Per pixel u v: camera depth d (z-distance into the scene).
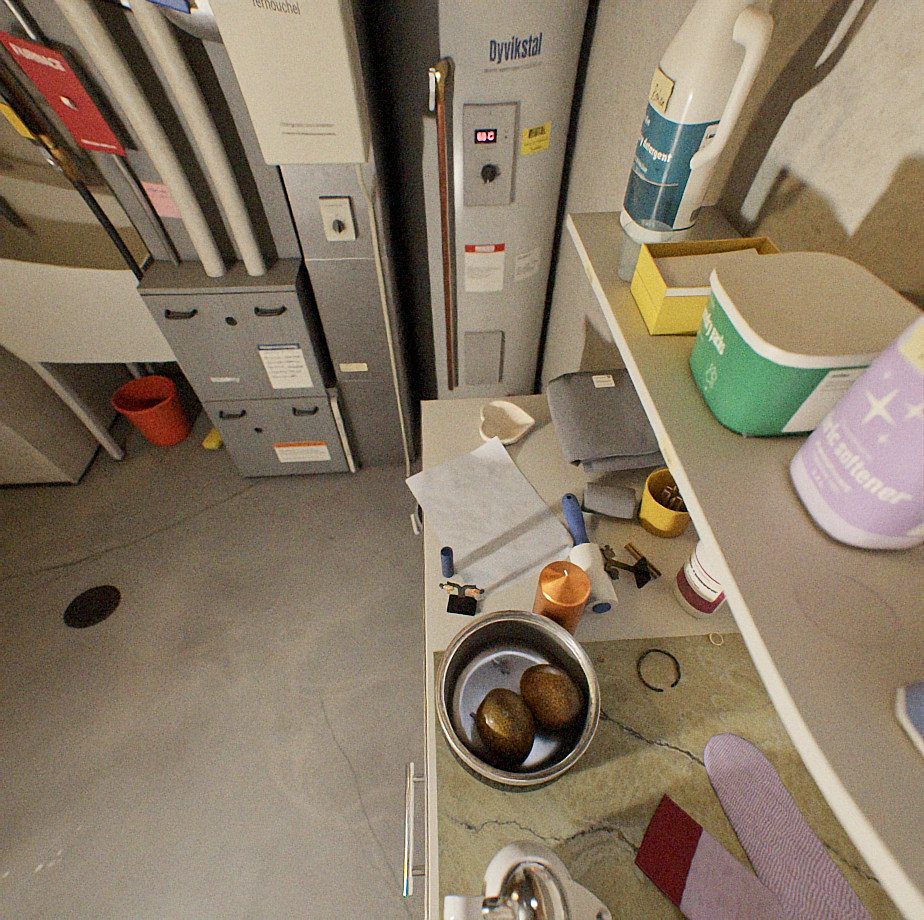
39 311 1.645
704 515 0.437
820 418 0.474
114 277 1.554
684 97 0.611
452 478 0.970
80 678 1.632
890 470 0.363
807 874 0.607
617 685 0.723
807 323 0.434
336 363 1.760
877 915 0.602
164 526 1.990
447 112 1.355
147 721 1.544
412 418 2.203
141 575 1.854
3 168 1.850
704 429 0.503
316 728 1.521
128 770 1.472
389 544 1.928
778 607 0.383
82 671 1.645
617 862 0.600
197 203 1.379
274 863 1.331
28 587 1.836
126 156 1.372
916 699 0.330
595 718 0.602
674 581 0.811
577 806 0.632
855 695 0.346
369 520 2.000
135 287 1.580
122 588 1.822
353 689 1.591
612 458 0.920
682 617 0.789
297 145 1.133
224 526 1.988
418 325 1.988
